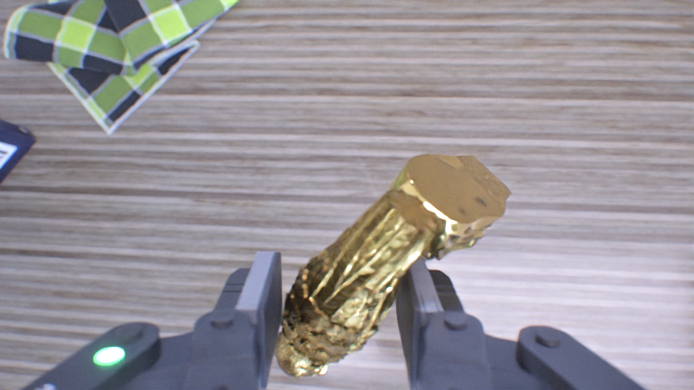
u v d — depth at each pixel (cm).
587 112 42.8
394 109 44.6
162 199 45.9
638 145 42.1
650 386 39.9
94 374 9.5
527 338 10.8
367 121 44.8
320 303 13.3
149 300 45.0
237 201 45.2
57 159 47.5
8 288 46.5
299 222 44.4
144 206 46.0
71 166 47.3
